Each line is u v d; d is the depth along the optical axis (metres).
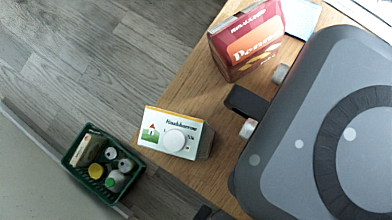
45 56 1.761
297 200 0.372
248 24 0.521
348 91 0.381
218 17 0.730
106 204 1.508
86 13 1.768
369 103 0.376
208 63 0.718
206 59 0.720
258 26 0.529
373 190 0.363
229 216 1.255
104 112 1.680
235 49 0.539
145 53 1.698
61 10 1.789
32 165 1.333
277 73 0.460
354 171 0.369
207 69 0.717
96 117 1.681
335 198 0.365
